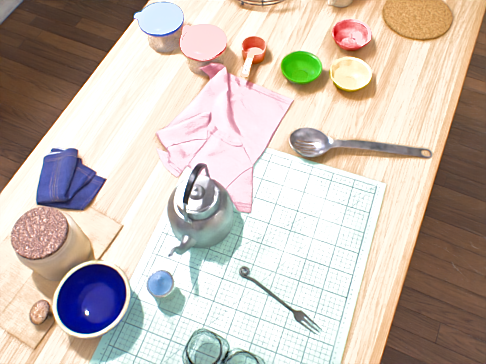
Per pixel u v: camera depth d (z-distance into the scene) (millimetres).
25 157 2118
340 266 954
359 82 1166
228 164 1068
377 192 1031
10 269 966
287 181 1049
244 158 1075
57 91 2293
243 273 947
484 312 1746
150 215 1020
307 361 870
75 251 902
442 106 1138
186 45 1155
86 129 1132
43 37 2468
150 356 881
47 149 1108
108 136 1121
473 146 2087
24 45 2444
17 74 2351
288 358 873
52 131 1132
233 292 934
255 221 1005
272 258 965
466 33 1249
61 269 902
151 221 1013
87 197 1034
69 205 1018
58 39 2458
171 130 1096
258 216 1010
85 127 1135
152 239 991
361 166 1065
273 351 880
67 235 874
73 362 881
